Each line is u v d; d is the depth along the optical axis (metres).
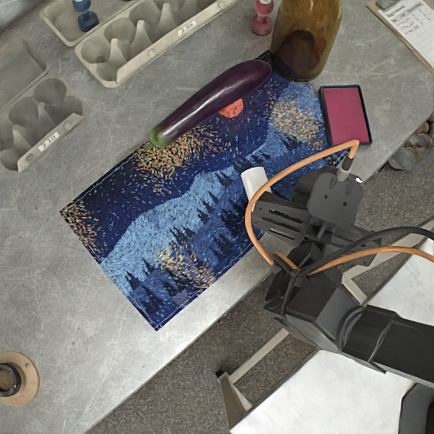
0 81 0.742
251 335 1.523
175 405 1.467
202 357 1.505
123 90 0.737
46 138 0.660
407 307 0.617
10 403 0.612
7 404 0.612
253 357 1.312
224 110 0.727
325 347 0.435
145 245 0.676
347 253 0.558
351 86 0.723
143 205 0.691
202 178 0.701
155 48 0.701
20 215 0.688
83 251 0.675
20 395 0.613
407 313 0.615
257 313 1.540
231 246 0.677
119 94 0.735
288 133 0.718
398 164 1.540
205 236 0.680
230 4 0.737
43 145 0.664
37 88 0.703
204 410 1.463
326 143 0.715
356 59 0.753
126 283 0.663
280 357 1.505
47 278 0.665
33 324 0.649
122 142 0.715
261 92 0.735
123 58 0.720
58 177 0.702
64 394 0.626
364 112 0.712
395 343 0.350
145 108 0.729
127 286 0.662
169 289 0.662
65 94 0.711
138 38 0.724
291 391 0.592
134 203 0.691
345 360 0.601
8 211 0.689
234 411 0.686
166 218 0.686
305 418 0.582
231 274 0.668
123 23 0.740
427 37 0.763
